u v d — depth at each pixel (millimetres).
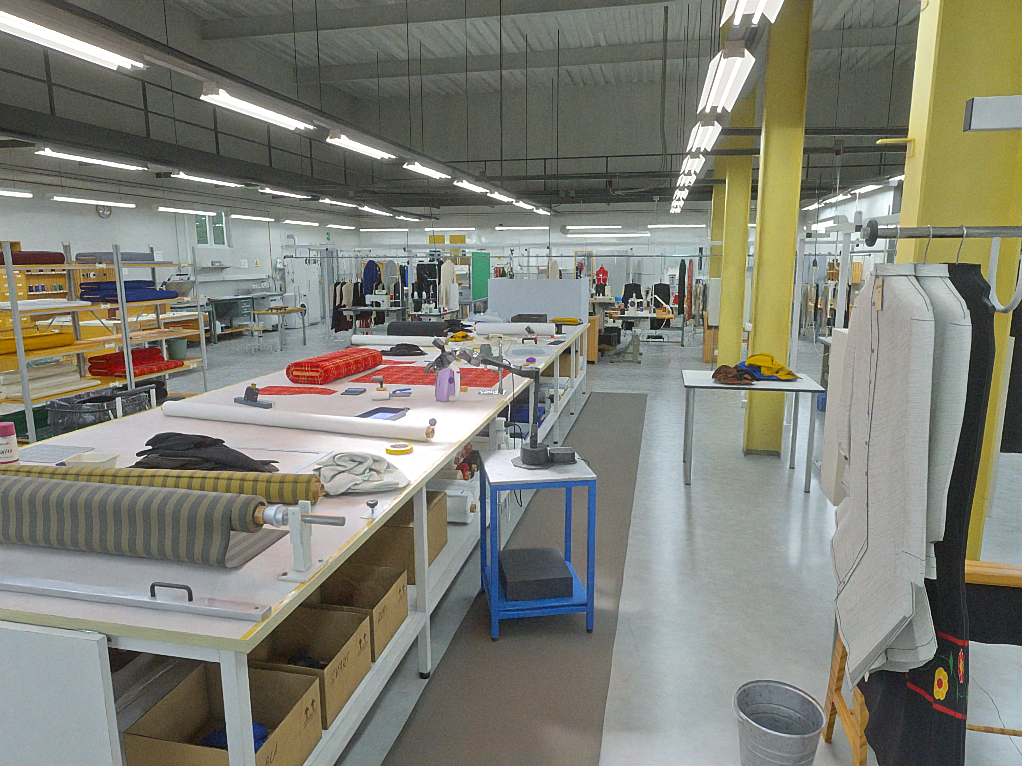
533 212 20065
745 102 8519
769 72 5213
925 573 1396
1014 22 2020
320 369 4258
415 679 2726
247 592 1616
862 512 1612
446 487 3695
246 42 15301
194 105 13681
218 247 14705
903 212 2222
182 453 2443
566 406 7769
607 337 12372
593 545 2972
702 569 3682
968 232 1438
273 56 16371
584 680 2707
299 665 2176
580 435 6467
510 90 19605
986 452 2199
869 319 1566
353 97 20652
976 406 1335
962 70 2070
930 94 2035
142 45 3902
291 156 17321
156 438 2496
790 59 5232
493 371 4705
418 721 2470
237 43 14981
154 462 2431
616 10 13512
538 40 15209
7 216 9847
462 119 20095
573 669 2779
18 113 8481
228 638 1421
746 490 4934
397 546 2873
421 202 19786
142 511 1727
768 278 5549
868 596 1518
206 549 1696
